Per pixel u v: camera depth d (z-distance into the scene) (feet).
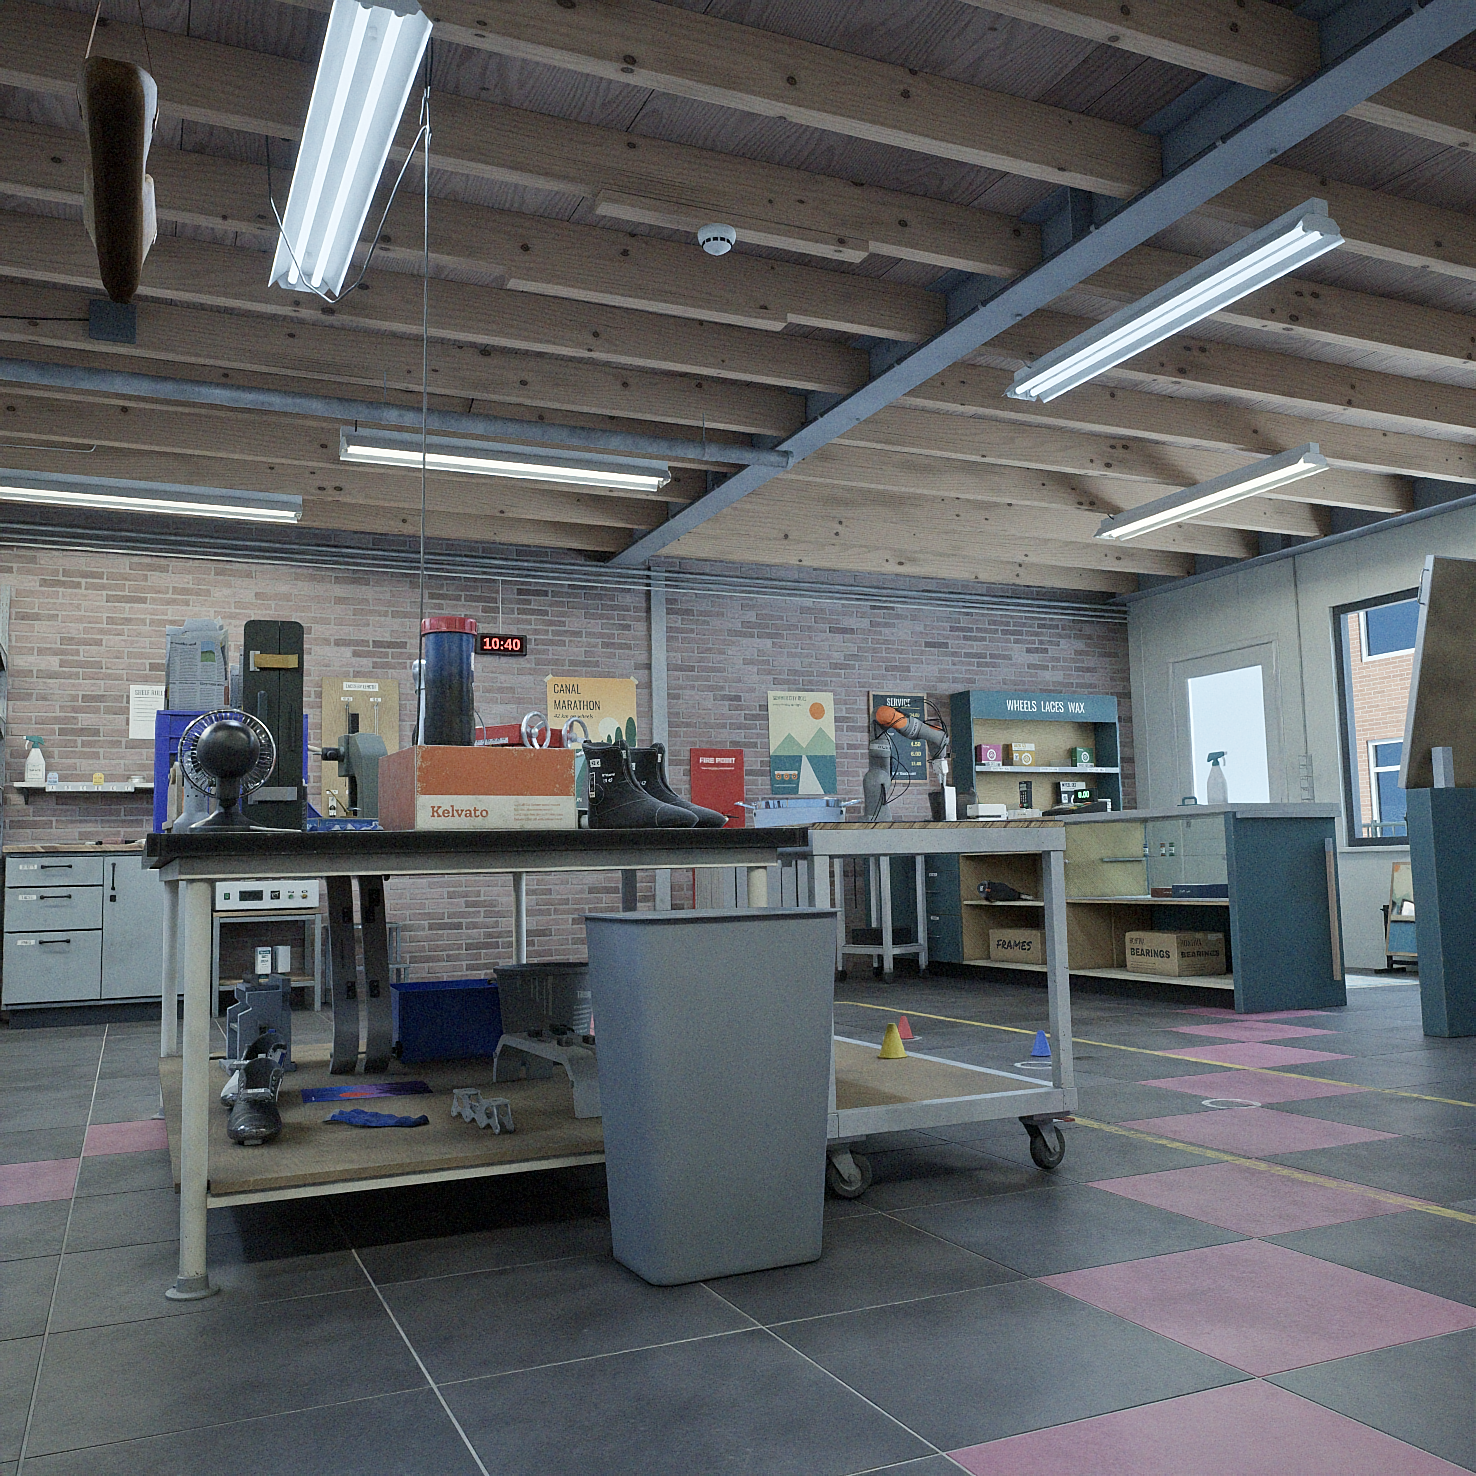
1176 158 13.262
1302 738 28.844
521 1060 11.907
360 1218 9.021
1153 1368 6.020
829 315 16.277
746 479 22.475
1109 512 25.563
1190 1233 8.183
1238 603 30.598
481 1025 12.500
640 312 17.407
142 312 16.741
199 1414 5.756
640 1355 6.334
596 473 21.162
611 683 28.111
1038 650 32.788
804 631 30.146
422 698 11.521
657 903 27.986
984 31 11.741
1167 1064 14.986
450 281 16.389
